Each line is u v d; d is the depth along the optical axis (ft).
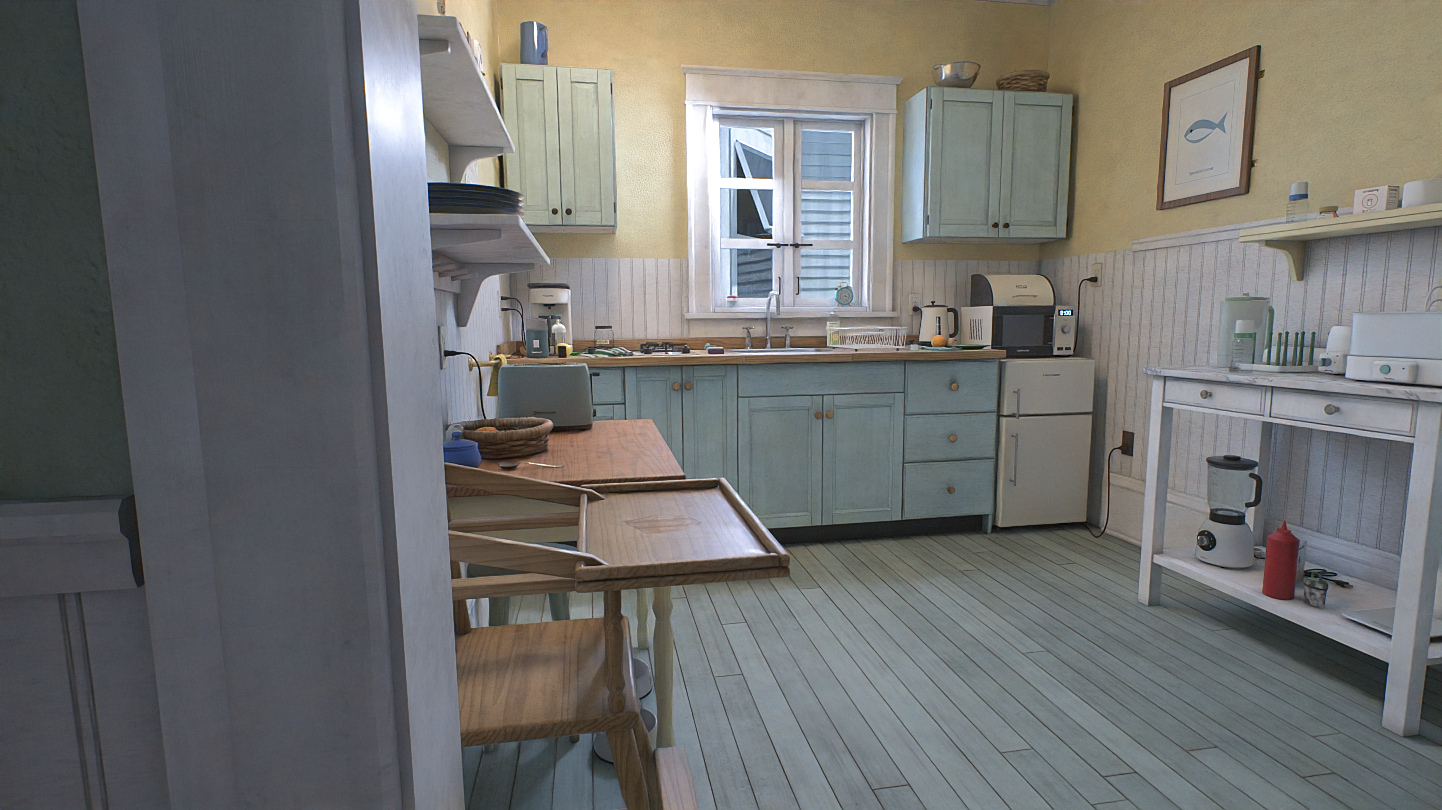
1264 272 8.753
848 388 10.677
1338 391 6.205
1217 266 9.406
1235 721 6.120
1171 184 10.056
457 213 4.358
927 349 11.173
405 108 1.627
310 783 1.424
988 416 11.157
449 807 1.847
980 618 8.263
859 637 7.801
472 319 7.771
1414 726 5.875
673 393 10.202
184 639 1.327
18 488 1.310
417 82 1.752
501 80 10.194
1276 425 8.662
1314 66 8.074
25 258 1.268
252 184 1.275
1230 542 7.902
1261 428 8.543
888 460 10.966
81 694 1.372
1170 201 10.042
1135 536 10.900
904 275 12.700
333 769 1.429
